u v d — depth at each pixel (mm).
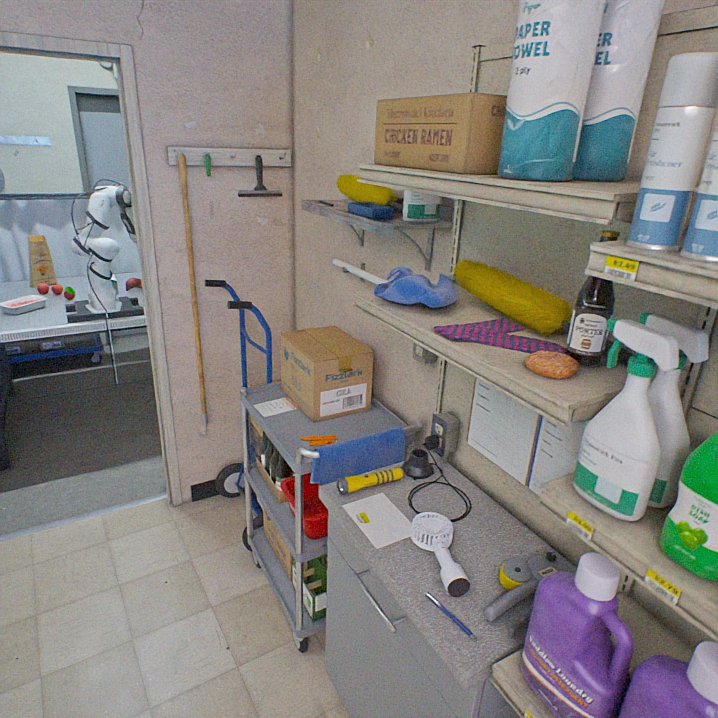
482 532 1312
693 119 582
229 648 1991
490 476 1448
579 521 764
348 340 1994
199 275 2377
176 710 1771
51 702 1780
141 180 2123
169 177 2175
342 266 1958
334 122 2015
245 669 1915
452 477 1523
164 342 2402
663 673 703
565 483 819
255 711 1777
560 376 862
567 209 737
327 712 1783
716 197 564
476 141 929
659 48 889
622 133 858
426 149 1023
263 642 2020
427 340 1078
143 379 4115
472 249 1369
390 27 1619
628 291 1007
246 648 1994
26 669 1884
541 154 812
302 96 2219
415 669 1195
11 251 3547
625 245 663
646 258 612
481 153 943
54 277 3552
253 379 2698
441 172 970
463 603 1108
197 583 2273
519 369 897
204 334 2486
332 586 1577
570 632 803
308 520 1749
